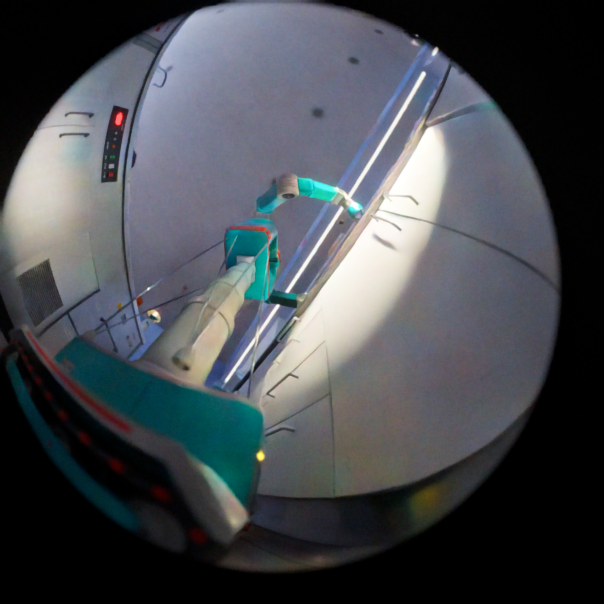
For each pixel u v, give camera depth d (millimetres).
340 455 247
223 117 2207
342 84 1718
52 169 279
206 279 3662
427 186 373
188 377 319
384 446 190
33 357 138
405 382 231
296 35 1256
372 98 1744
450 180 286
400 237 428
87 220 574
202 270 3577
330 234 2384
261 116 2164
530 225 85
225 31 1201
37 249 336
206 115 2195
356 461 210
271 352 1066
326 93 1848
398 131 1576
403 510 104
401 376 245
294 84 1834
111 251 811
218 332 458
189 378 320
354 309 495
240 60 1634
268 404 680
